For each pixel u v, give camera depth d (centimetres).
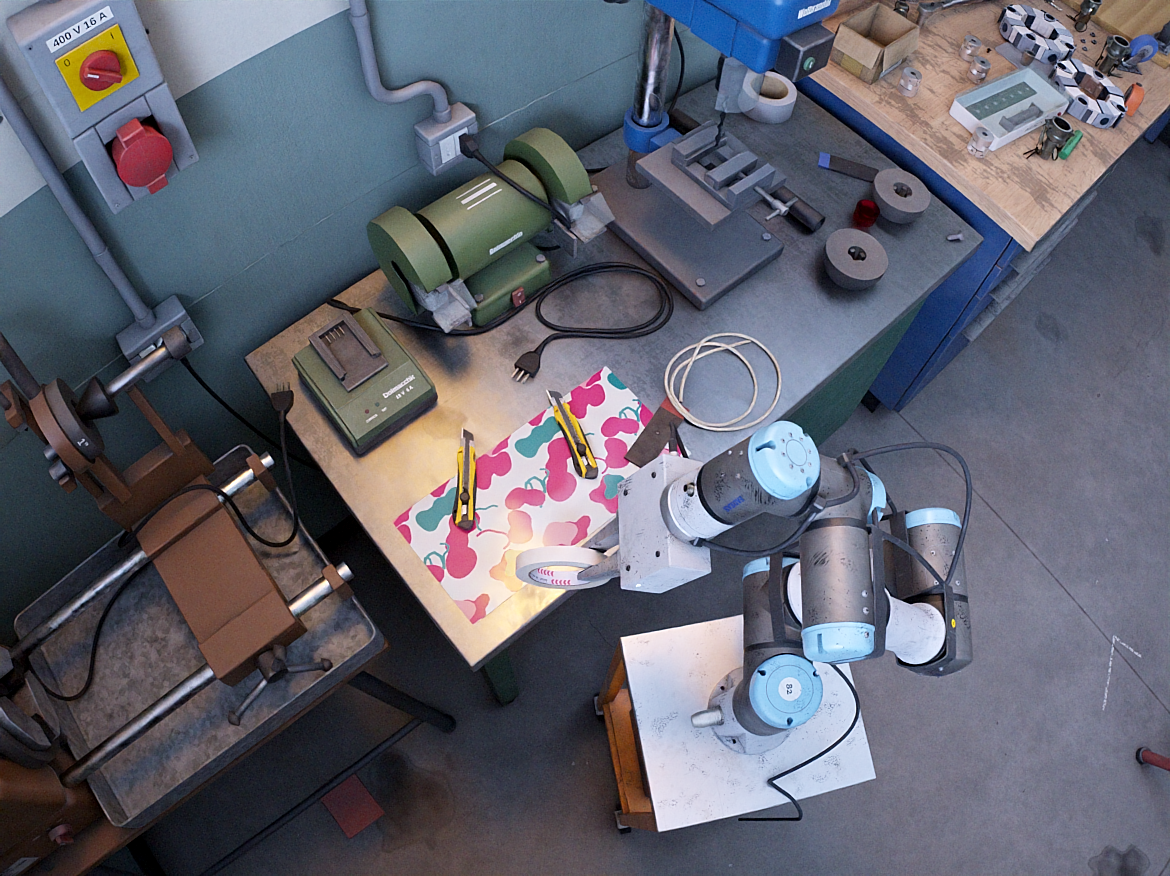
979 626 191.6
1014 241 141.3
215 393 118.7
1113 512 205.3
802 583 68.0
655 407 120.2
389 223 107.5
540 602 107.4
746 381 122.4
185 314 103.7
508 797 174.5
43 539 118.6
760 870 166.8
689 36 139.3
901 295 130.4
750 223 132.4
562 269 131.1
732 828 171.3
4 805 79.1
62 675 113.4
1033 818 168.9
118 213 88.0
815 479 64.7
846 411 191.5
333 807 157.6
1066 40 157.2
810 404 148.2
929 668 75.6
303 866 165.6
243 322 119.6
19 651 102.3
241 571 108.6
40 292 86.9
